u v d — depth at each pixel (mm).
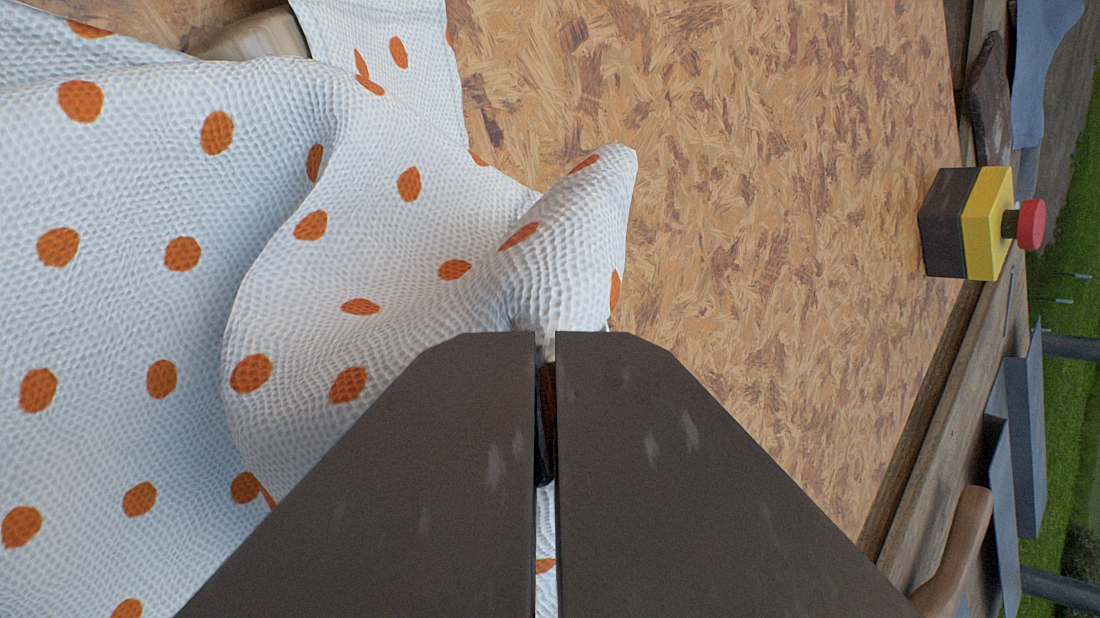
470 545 66
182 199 153
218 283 166
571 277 109
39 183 128
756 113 378
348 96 154
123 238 147
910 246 585
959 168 606
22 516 141
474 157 192
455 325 115
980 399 910
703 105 341
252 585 62
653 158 317
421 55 218
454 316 117
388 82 201
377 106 159
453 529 67
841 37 445
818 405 482
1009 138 1218
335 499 71
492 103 246
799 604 60
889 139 524
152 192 148
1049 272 19360
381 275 167
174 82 142
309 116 156
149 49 145
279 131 156
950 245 588
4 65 133
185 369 166
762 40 374
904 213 565
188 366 166
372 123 158
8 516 138
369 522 68
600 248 117
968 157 1108
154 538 170
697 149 341
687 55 327
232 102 148
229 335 142
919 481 771
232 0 180
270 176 161
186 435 170
